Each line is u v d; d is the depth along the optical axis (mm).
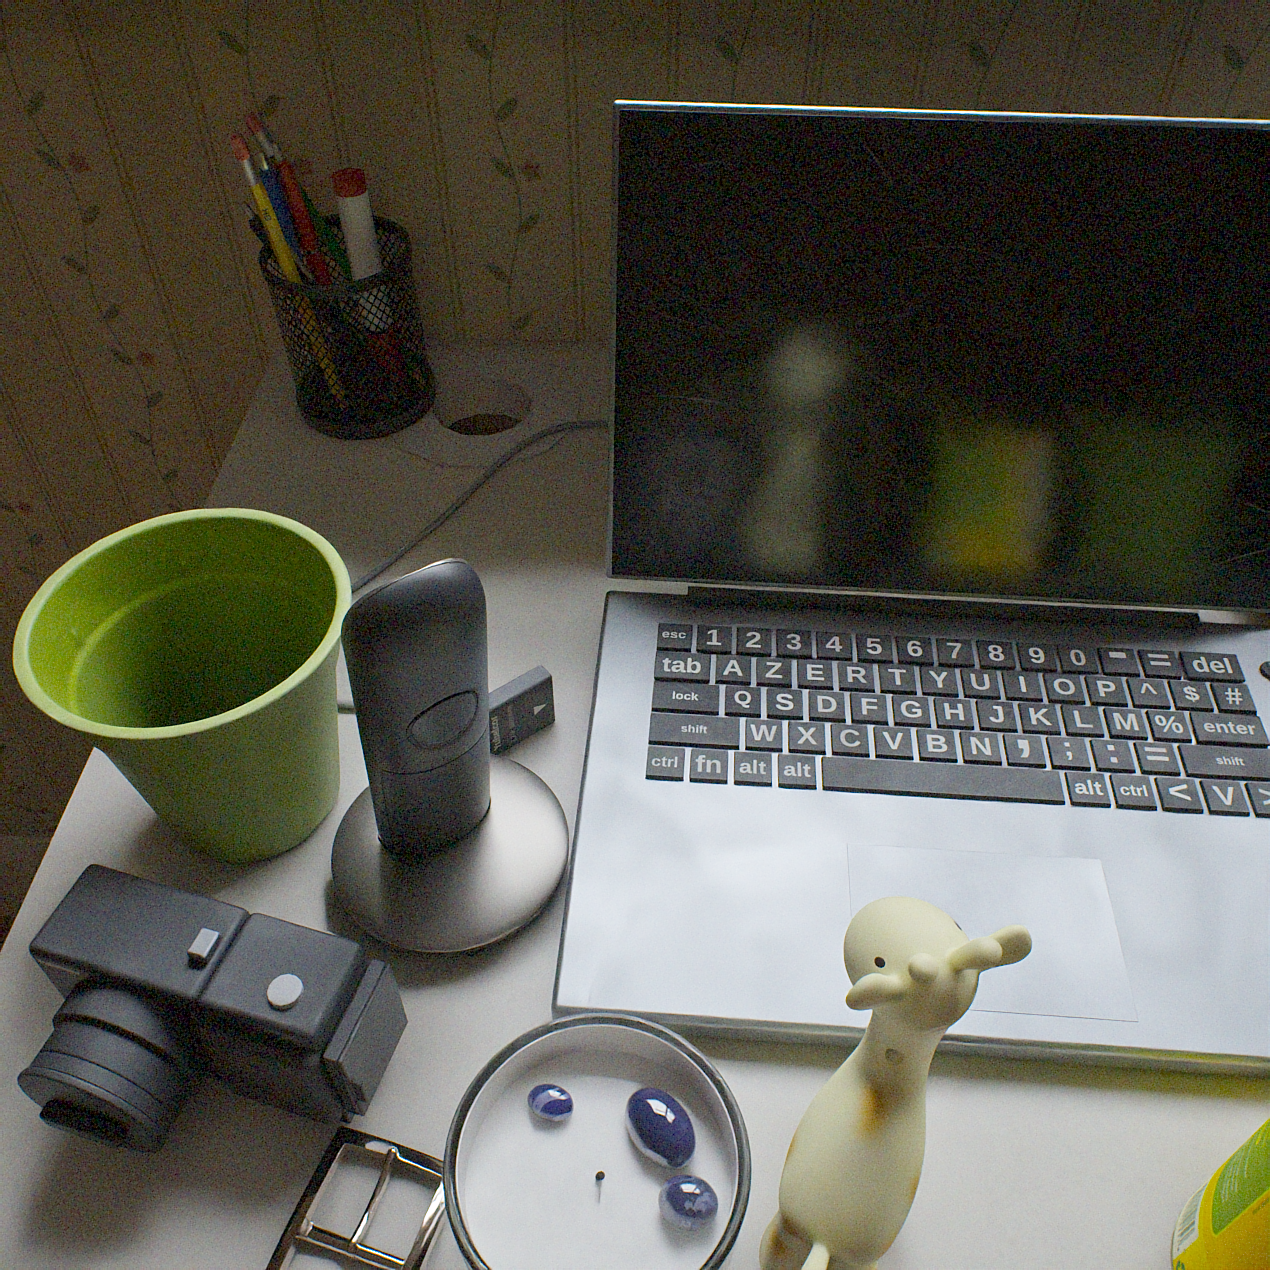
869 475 531
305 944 383
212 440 824
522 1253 309
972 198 472
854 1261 332
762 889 455
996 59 618
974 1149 402
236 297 741
